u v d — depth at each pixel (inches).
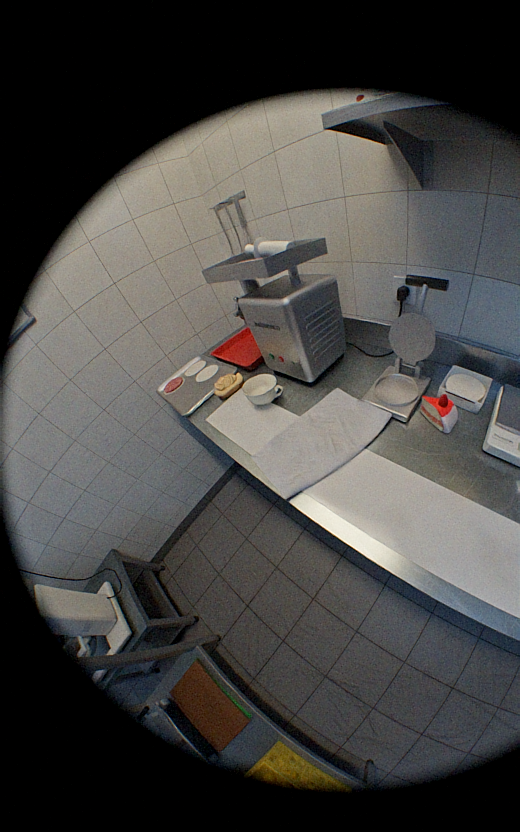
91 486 28.82
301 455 21.47
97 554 31.68
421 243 18.32
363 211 18.27
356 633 36.84
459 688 27.43
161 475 42.29
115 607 25.42
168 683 24.55
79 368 21.97
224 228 28.27
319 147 13.59
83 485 27.35
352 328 31.70
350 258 23.84
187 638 36.82
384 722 25.49
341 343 28.07
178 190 20.27
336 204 18.77
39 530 19.95
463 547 14.79
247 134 13.43
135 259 21.95
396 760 19.88
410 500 17.58
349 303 29.61
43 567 20.27
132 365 29.54
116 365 27.13
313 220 21.61
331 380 28.08
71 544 26.11
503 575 13.05
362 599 40.72
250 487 59.76
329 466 19.94
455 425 21.50
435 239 17.28
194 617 38.82
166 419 39.18
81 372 22.46
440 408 19.68
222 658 34.50
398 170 13.28
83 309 19.07
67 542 25.31
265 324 22.02
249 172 18.30
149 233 21.32
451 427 20.67
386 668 32.12
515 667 27.22
